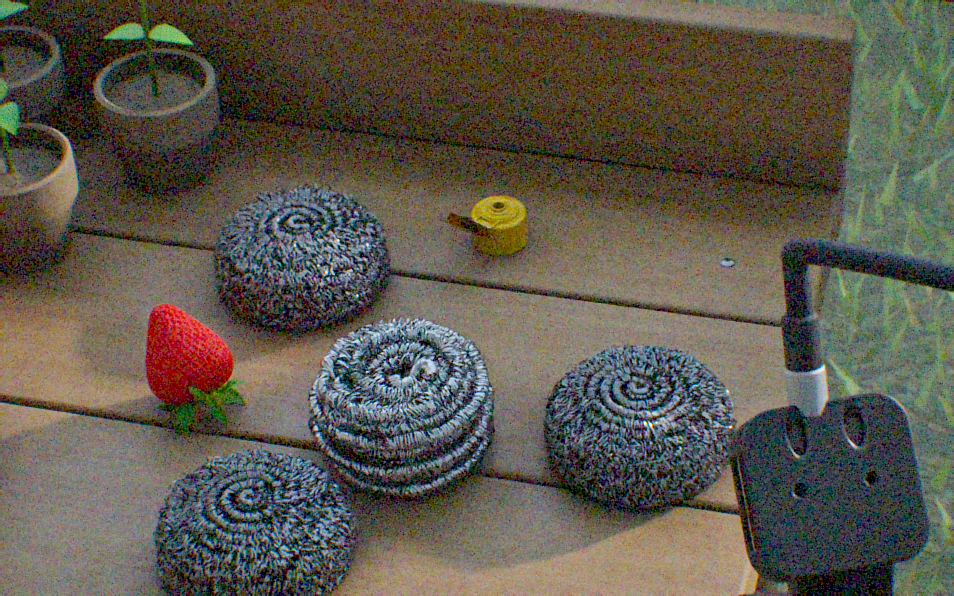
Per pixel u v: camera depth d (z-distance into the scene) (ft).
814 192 3.728
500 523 3.176
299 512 3.159
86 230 3.734
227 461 3.147
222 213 3.748
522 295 3.556
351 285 3.476
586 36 3.655
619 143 3.774
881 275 1.976
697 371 3.253
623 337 3.469
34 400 3.415
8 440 3.347
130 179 3.802
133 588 3.109
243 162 3.854
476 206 3.646
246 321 3.534
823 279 3.606
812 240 2.011
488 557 3.127
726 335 3.463
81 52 3.942
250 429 3.345
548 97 3.751
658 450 3.139
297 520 3.039
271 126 3.932
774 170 3.729
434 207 3.737
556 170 3.802
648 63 3.658
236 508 3.106
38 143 3.658
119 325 3.539
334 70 3.828
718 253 3.616
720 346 3.445
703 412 3.177
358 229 3.534
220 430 3.350
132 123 3.665
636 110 3.722
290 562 3.010
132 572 3.132
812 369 2.044
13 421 3.379
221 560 3.006
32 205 3.529
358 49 3.787
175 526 3.067
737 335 3.462
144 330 3.527
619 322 3.497
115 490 3.258
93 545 3.175
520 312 3.524
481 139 3.841
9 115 3.490
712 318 3.497
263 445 3.317
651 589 3.070
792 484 2.044
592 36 3.652
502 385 3.397
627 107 3.723
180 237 3.703
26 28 3.862
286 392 3.404
